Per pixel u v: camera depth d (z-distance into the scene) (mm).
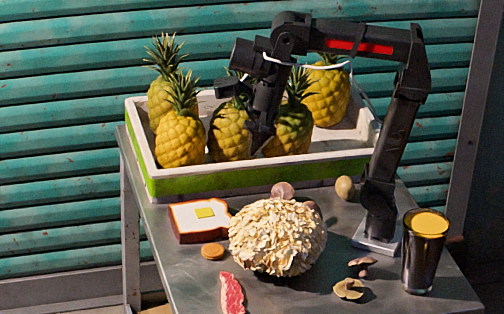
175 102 2392
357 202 2517
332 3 2899
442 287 2323
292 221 2251
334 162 2521
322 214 2462
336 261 2340
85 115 2798
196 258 2279
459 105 3244
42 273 3025
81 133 2824
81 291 3098
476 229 3621
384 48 2133
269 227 2221
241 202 2454
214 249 2287
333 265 2328
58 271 3043
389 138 2245
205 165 2411
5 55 2617
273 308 2194
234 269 2270
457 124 3281
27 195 2860
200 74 2865
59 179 2884
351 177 2565
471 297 2311
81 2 2616
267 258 2214
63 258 3018
